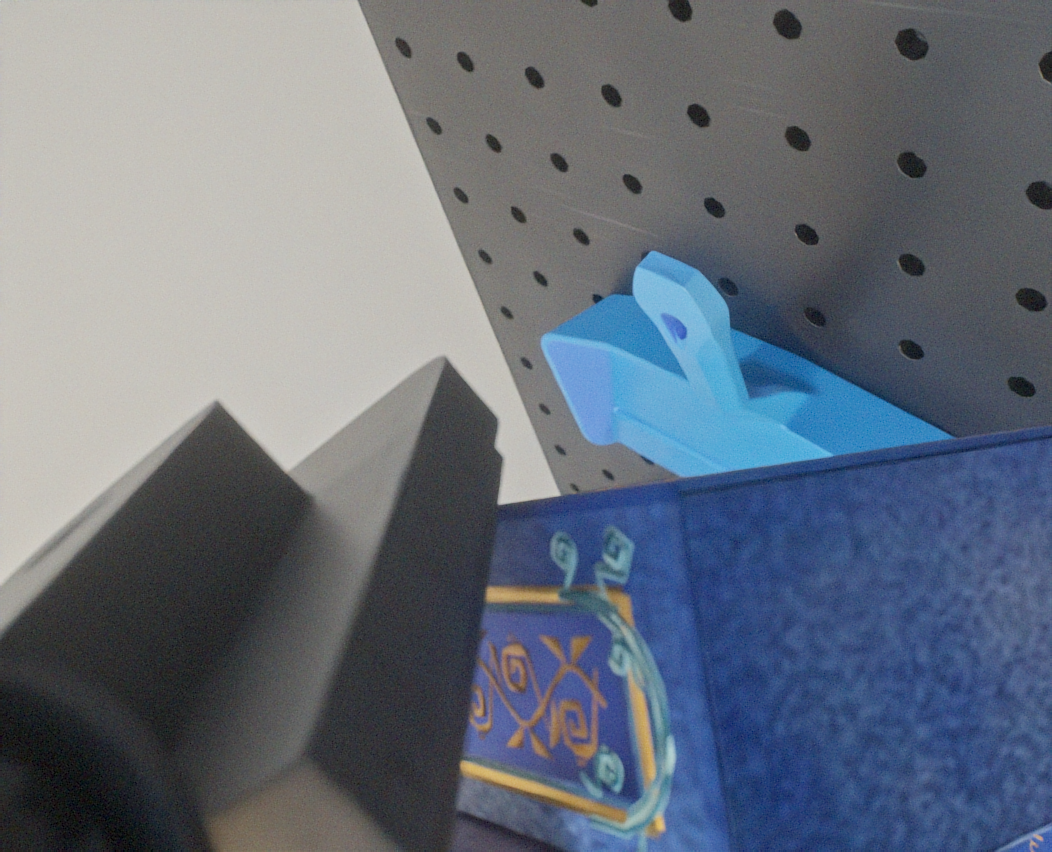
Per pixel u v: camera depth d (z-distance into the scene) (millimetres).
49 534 561
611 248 582
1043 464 62
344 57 583
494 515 55
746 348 545
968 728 56
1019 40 337
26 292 503
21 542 551
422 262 686
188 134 533
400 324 693
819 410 511
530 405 816
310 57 568
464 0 514
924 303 450
